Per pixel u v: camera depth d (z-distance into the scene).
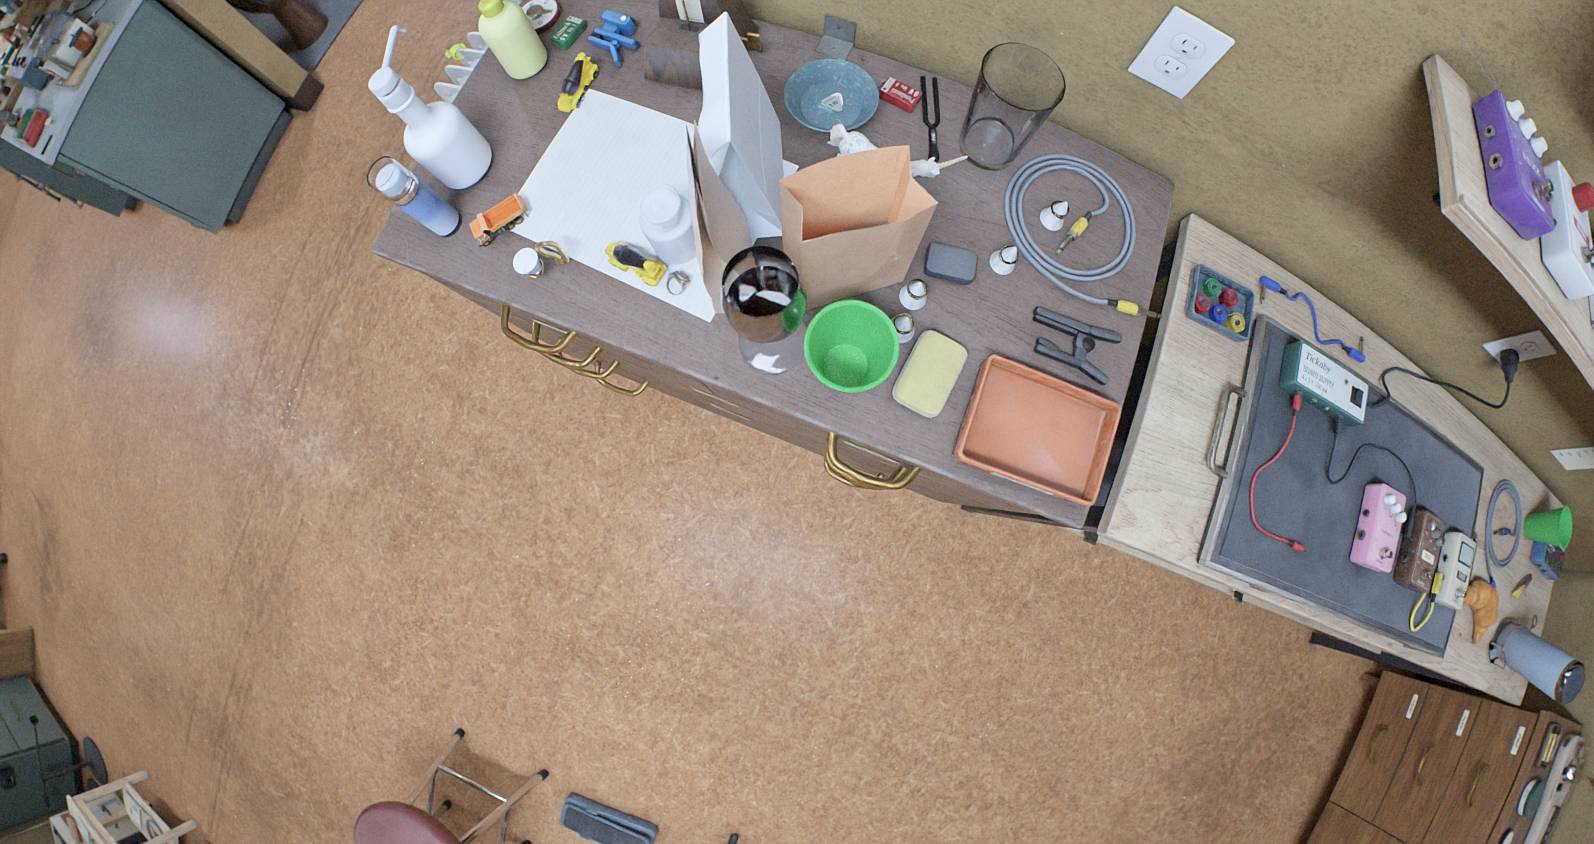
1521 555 0.679
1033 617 1.443
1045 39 0.562
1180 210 0.740
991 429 0.653
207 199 1.341
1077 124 0.679
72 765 1.267
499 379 1.488
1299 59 0.402
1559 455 0.592
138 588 1.426
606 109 0.687
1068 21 0.521
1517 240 0.268
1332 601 0.645
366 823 0.948
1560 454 0.588
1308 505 0.655
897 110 0.687
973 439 0.652
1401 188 0.454
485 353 1.494
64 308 1.521
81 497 1.450
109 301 1.519
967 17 0.579
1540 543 0.657
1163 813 1.393
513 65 0.653
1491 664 0.662
